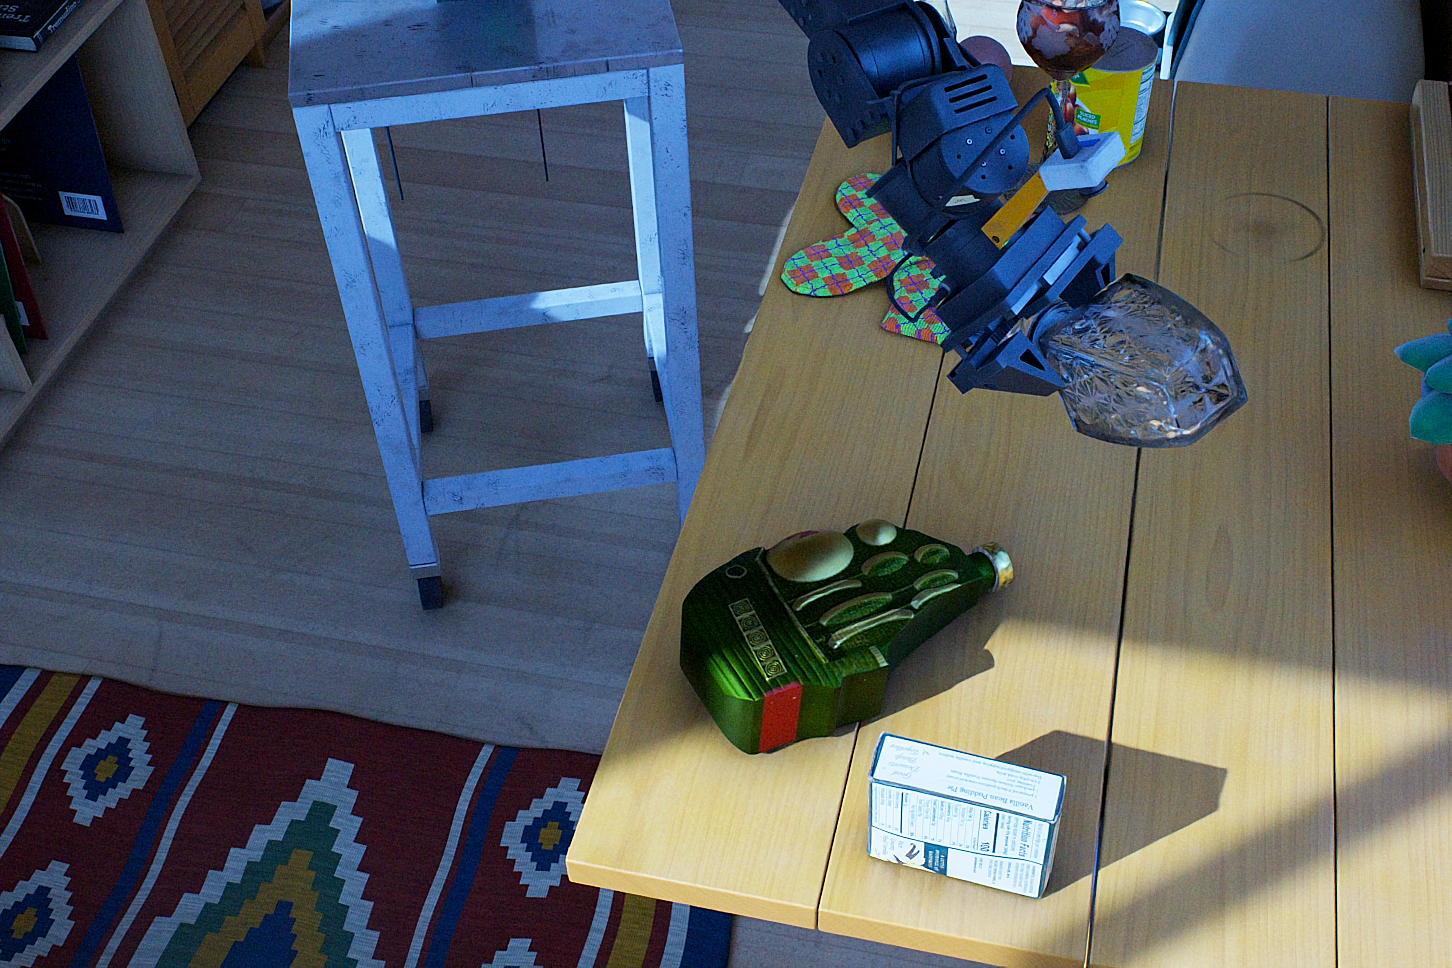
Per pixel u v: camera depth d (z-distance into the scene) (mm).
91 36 2522
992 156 976
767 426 1285
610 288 2264
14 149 2524
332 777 1968
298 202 2771
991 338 1052
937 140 973
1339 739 1068
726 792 1055
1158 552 1183
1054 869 1009
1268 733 1073
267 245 2693
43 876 1887
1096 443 1260
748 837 1032
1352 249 1411
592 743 1995
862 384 1315
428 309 2245
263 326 2552
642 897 1845
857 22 1035
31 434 2401
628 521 2245
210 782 1969
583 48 1619
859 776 1060
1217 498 1217
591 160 2828
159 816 1938
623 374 2450
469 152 2856
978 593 1134
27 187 2566
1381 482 1223
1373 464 1236
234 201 2779
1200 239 1427
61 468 2350
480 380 2451
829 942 1804
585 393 2424
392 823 1921
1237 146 1520
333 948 1813
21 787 1972
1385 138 1521
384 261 2146
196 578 2199
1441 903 985
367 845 1902
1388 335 1335
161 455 2362
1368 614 1138
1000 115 981
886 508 1221
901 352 1339
